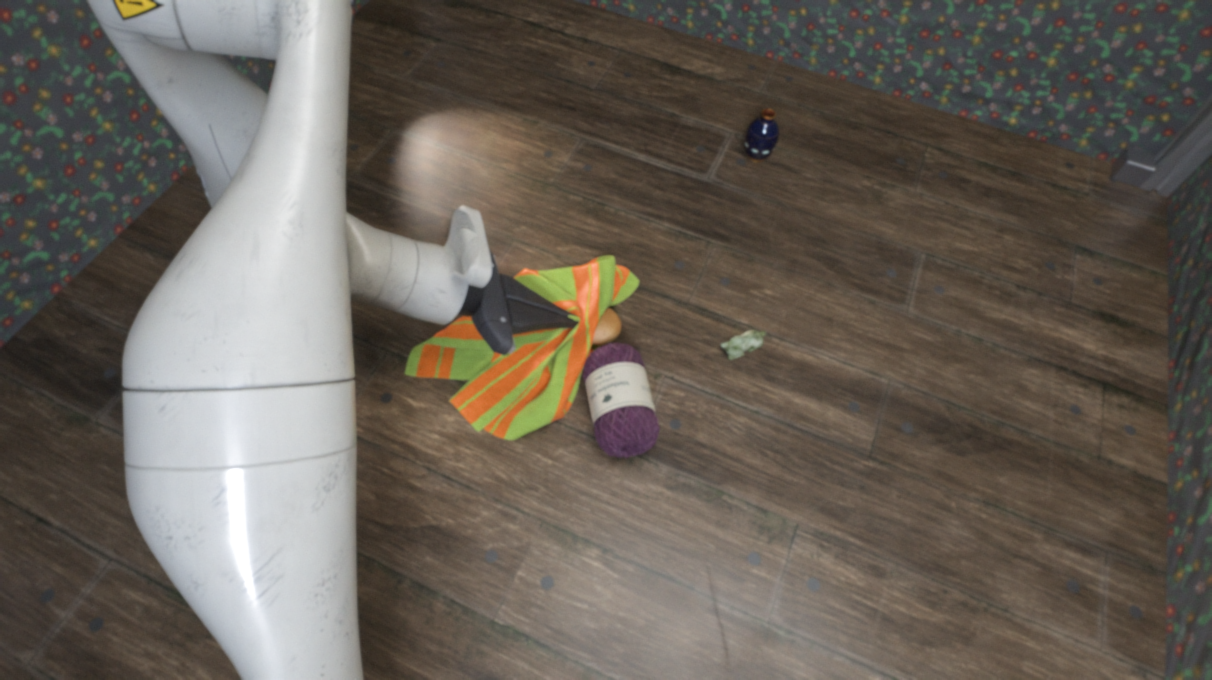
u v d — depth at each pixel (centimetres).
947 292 88.6
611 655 64.8
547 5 117.9
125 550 68.3
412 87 105.7
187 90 35.9
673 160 99.3
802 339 84.1
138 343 26.9
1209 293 81.1
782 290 87.8
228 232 27.3
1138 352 84.7
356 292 61.4
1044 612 68.1
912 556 70.6
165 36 29.3
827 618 67.2
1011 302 88.1
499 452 75.1
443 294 65.0
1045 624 67.5
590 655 64.8
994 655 65.9
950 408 79.8
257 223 27.4
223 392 26.4
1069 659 65.8
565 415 77.7
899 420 78.7
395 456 74.5
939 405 79.9
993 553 71.0
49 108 75.2
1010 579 69.7
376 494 72.2
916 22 98.4
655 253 90.3
